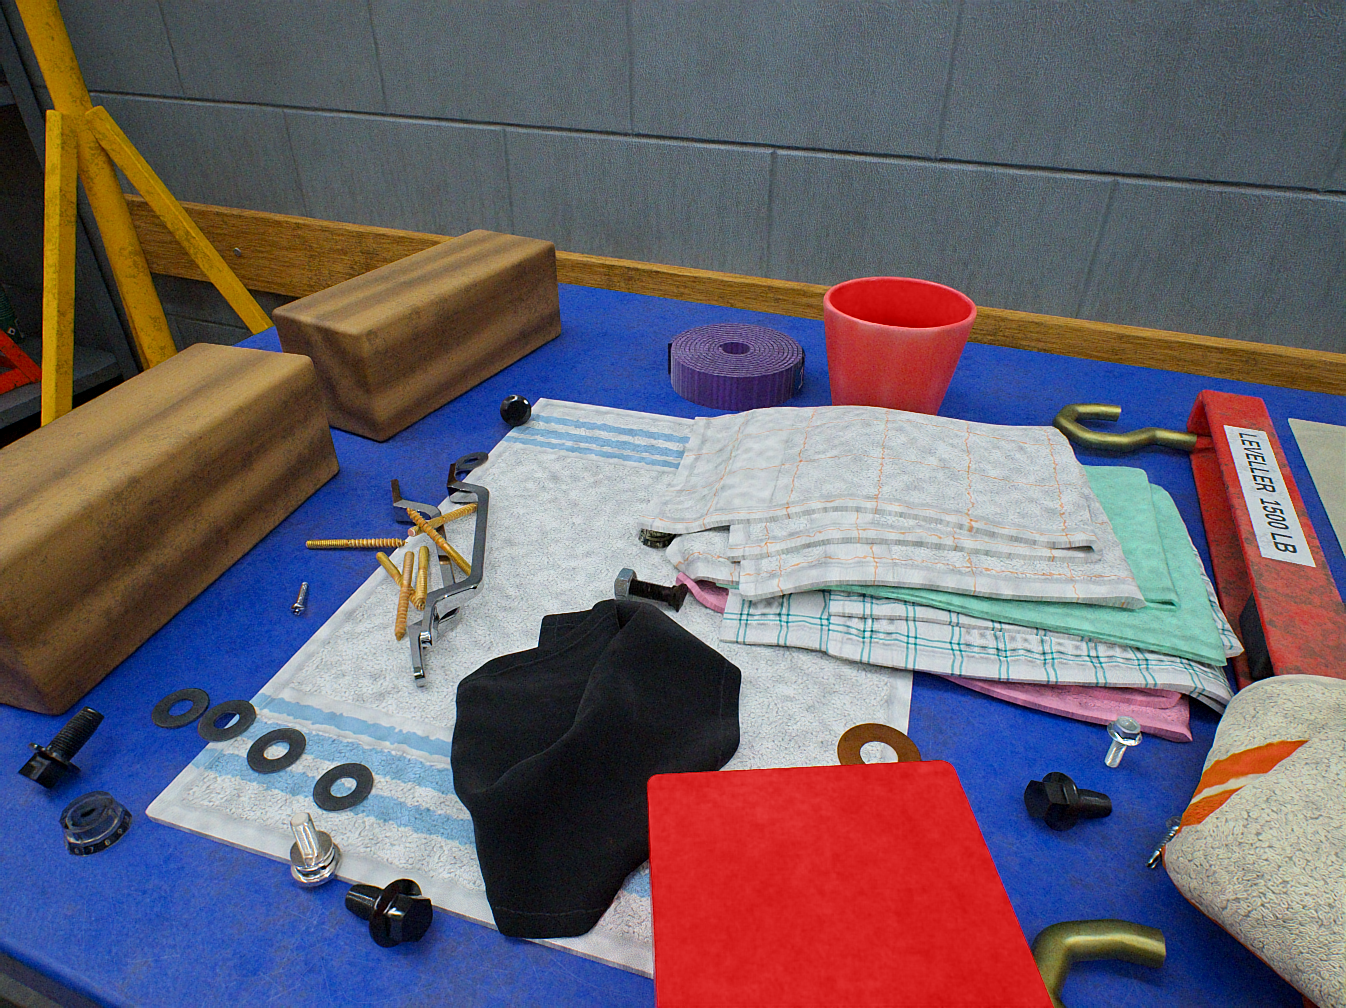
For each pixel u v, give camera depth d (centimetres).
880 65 100.7
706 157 114.0
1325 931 25.8
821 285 116.7
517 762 37.9
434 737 39.8
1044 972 29.4
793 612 45.3
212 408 48.9
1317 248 93.9
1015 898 33.6
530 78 117.4
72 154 125.9
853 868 27.5
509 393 70.8
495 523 54.4
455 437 64.5
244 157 143.0
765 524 48.7
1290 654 39.5
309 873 33.5
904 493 48.0
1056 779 36.2
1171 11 88.2
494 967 31.3
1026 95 96.7
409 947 31.9
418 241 135.4
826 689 42.4
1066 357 77.2
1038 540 45.1
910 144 103.8
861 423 55.2
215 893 33.7
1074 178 99.2
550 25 112.7
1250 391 71.5
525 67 116.9
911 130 103.0
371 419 62.6
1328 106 87.4
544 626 46.0
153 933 32.3
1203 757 39.5
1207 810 32.3
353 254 141.7
